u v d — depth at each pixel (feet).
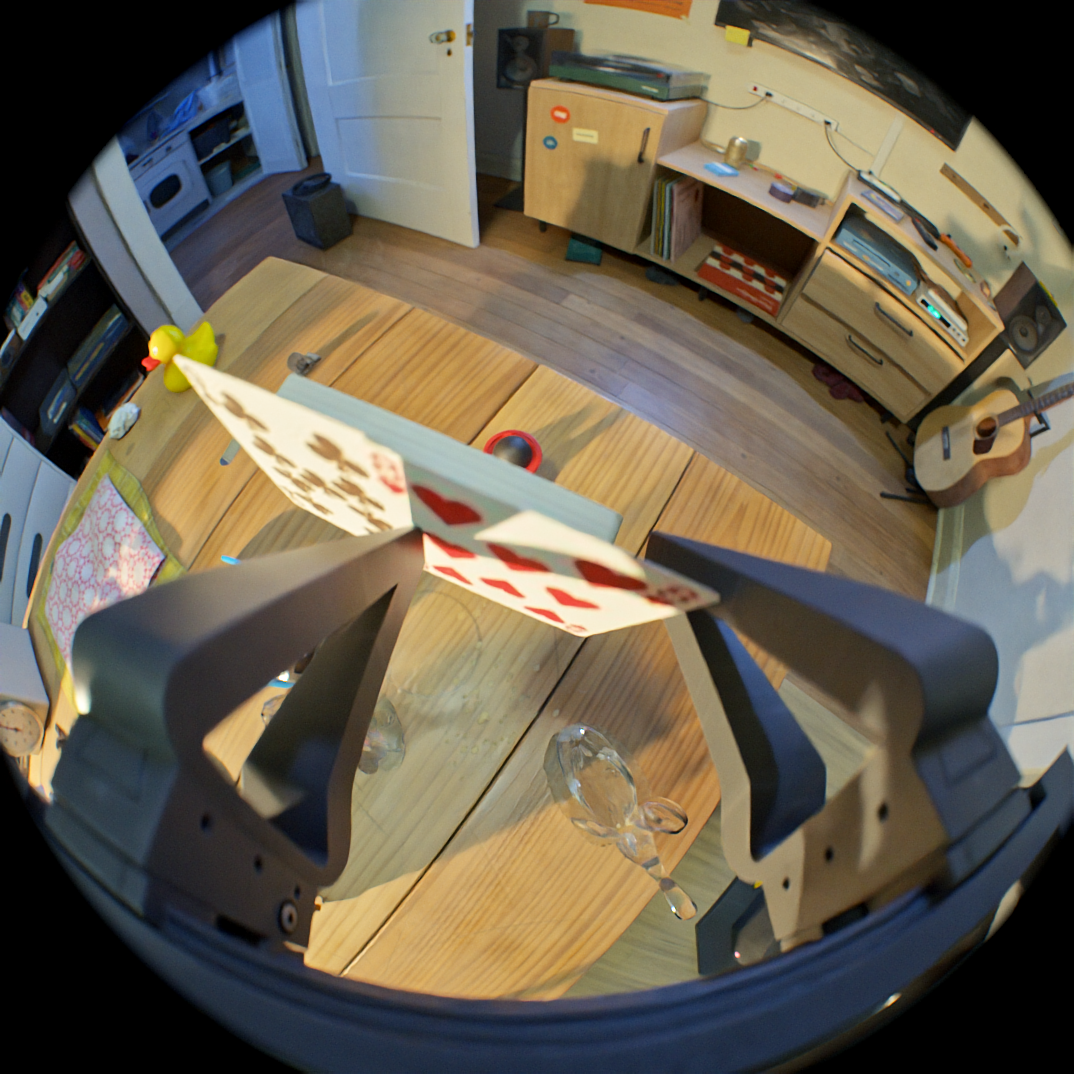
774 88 2.454
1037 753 1.197
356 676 0.222
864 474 4.078
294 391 0.293
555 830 0.813
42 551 1.585
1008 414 2.416
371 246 4.851
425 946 0.674
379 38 1.974
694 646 0.261
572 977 0.663
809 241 4.060
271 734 0.186
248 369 1.165
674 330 4.504
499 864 0.776
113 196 1.513
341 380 1.155
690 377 4.278
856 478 4.048
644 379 4.217
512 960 0.678
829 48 1.332
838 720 1.306
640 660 0.952
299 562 0.189
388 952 0.653
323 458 0.270
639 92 2.622
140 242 2.432
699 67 2.669
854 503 3.938
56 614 0.754
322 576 0.176
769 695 0.230
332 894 0.700
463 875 0.760
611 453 1.119
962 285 2.191
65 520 0.927
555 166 3.793
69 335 2.105
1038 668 1.631
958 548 3.446
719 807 1.200
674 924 1.039
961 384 3.487
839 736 1.285
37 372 1.810
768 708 0.223
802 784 0.190
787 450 4.073
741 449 4.025
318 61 2.276
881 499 3.993
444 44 2.035
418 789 0.825
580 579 0.284
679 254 4.429
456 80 2.498
